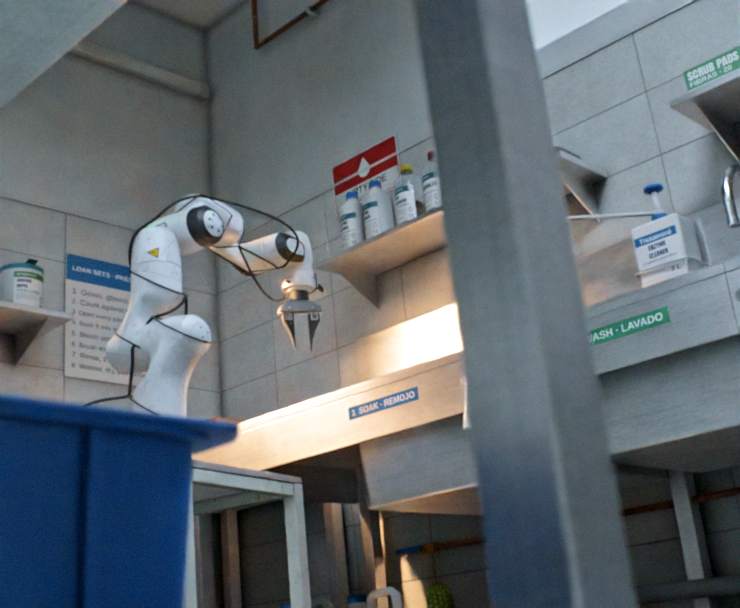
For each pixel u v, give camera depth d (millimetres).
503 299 421
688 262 2364
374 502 2197
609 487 408
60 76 3648
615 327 1778
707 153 2502
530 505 392
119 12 3948
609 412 1835
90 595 423
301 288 2811
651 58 2671
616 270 2601
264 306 3605
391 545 2972
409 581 2899
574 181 2660
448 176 457
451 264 445
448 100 467
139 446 463
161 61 4018
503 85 454
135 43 3953
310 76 3682
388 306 3174
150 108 3898
